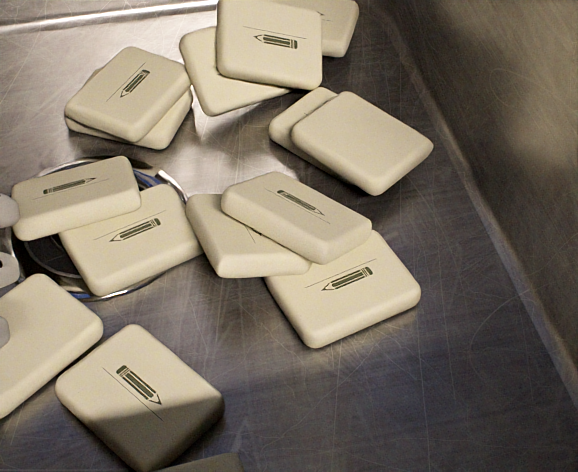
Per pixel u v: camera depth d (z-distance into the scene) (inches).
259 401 14.21
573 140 13.92
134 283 15.65
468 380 14.53
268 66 18.05
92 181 16.30
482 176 17.21
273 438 13.78
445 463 13.55
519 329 15.22
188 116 18.70
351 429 13.90
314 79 18.45
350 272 15.41
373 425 13.96
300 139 17.14
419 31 19.48
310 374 14.56
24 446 13.62
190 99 18.58
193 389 13.81
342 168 16.69
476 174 17.42
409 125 18.63
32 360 14.10
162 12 21.06
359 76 19.67
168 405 13.61
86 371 13.99
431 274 15.99
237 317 15.29
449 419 14.05
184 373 14.00
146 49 20.18
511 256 16.20
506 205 16.37
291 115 18.10
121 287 15.50
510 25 15.49
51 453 13.55
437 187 17.44
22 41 20.30
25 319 14.63
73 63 19.80
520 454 13.67
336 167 16.80
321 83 19.49
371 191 16.49
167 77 18.14
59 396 13.84
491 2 16.08
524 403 14.27
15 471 13.34
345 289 15.16
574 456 13.67
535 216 15.36
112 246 15.71
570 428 13.98
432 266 16.11
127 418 13.45
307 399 14.25
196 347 14.87
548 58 14.38
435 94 18.97
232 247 14.71
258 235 15.19
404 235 16.60
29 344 14.30
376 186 16.39
